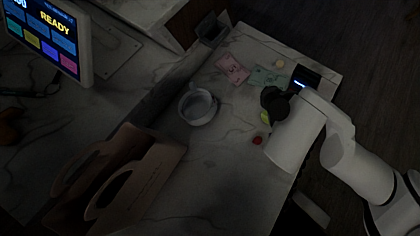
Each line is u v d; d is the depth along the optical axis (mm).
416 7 2073
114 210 497
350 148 415
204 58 852
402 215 419
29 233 1094
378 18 1965
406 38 1889
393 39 1871
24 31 545
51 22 499
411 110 1586
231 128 754
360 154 430
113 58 692
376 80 1673
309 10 1935
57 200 543
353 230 1222
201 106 769
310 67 892
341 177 418
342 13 1954
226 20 874
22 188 525
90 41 495
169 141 605
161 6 587
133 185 523
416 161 1425
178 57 721
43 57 556
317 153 1392
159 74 688
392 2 2074
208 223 628
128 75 677
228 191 669
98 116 615
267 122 766
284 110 385
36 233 1097
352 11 1976
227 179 683
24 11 522
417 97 1638
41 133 583
